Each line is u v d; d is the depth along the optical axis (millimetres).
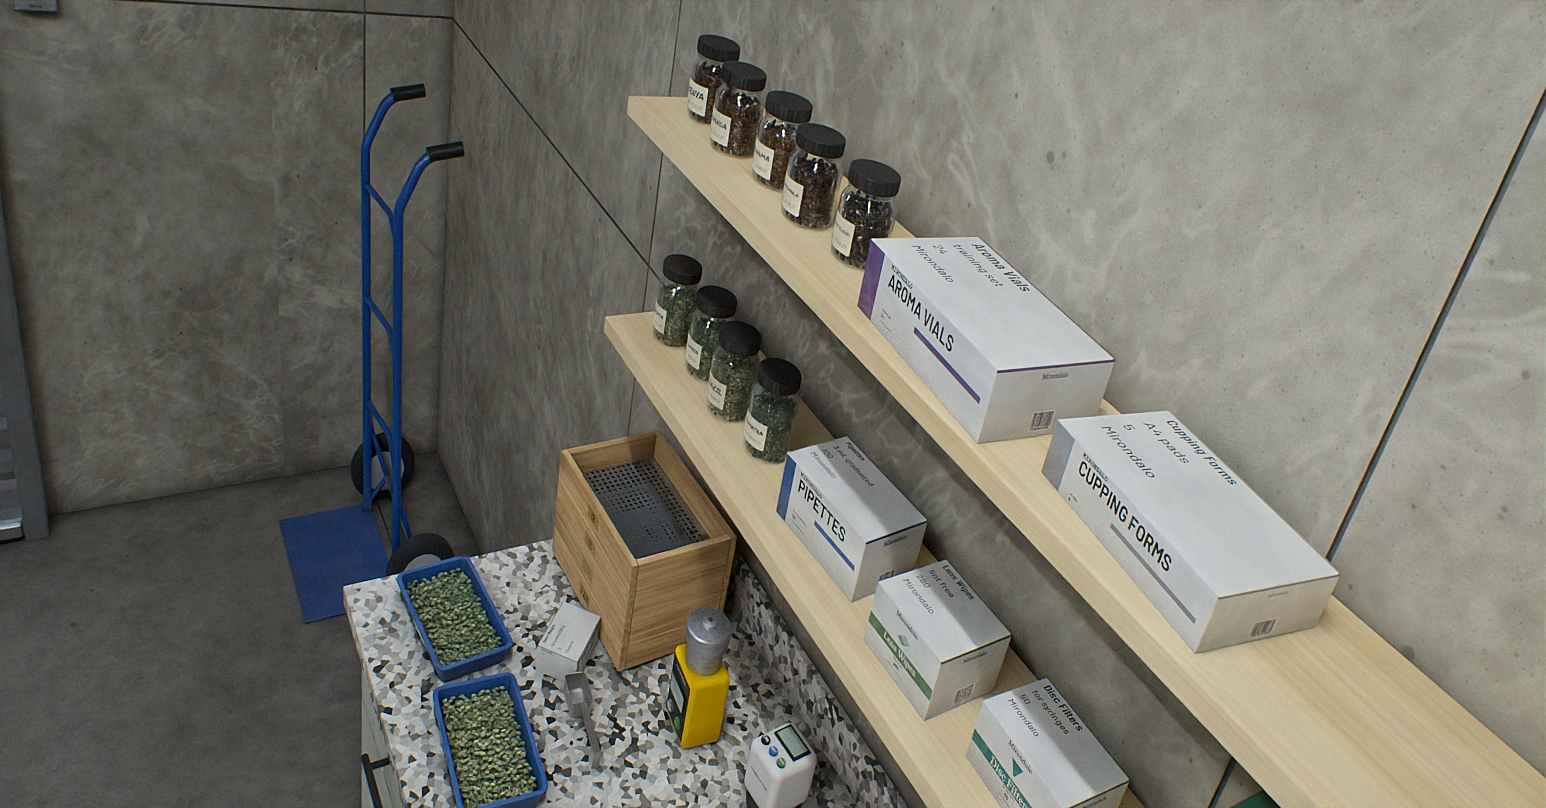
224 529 3132
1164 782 1138
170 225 2866
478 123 2918
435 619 1688
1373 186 894
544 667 1674
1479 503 847
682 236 1961
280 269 3077
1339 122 913
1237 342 1016
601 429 2377
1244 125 989
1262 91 970
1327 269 934
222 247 2963
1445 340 857
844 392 1571
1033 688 1154
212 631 2836
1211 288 1034
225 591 2952
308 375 3265
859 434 1549
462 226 3136
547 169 2509
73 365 2888
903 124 1401
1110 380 1149
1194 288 1050
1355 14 894
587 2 2225
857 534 1286
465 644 1670
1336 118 915
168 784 2469
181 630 2816
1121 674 1175
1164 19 1051
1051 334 1072
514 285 2788
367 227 2914
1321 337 945
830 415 1607
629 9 2060
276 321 3137
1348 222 915
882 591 1224
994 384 994
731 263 1817
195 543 3065
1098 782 1068
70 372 2891
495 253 2898
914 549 1348
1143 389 1114
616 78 2139
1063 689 1251
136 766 2486
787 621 1771
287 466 3359
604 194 2242
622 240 2187
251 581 3000
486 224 2941
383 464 3274
